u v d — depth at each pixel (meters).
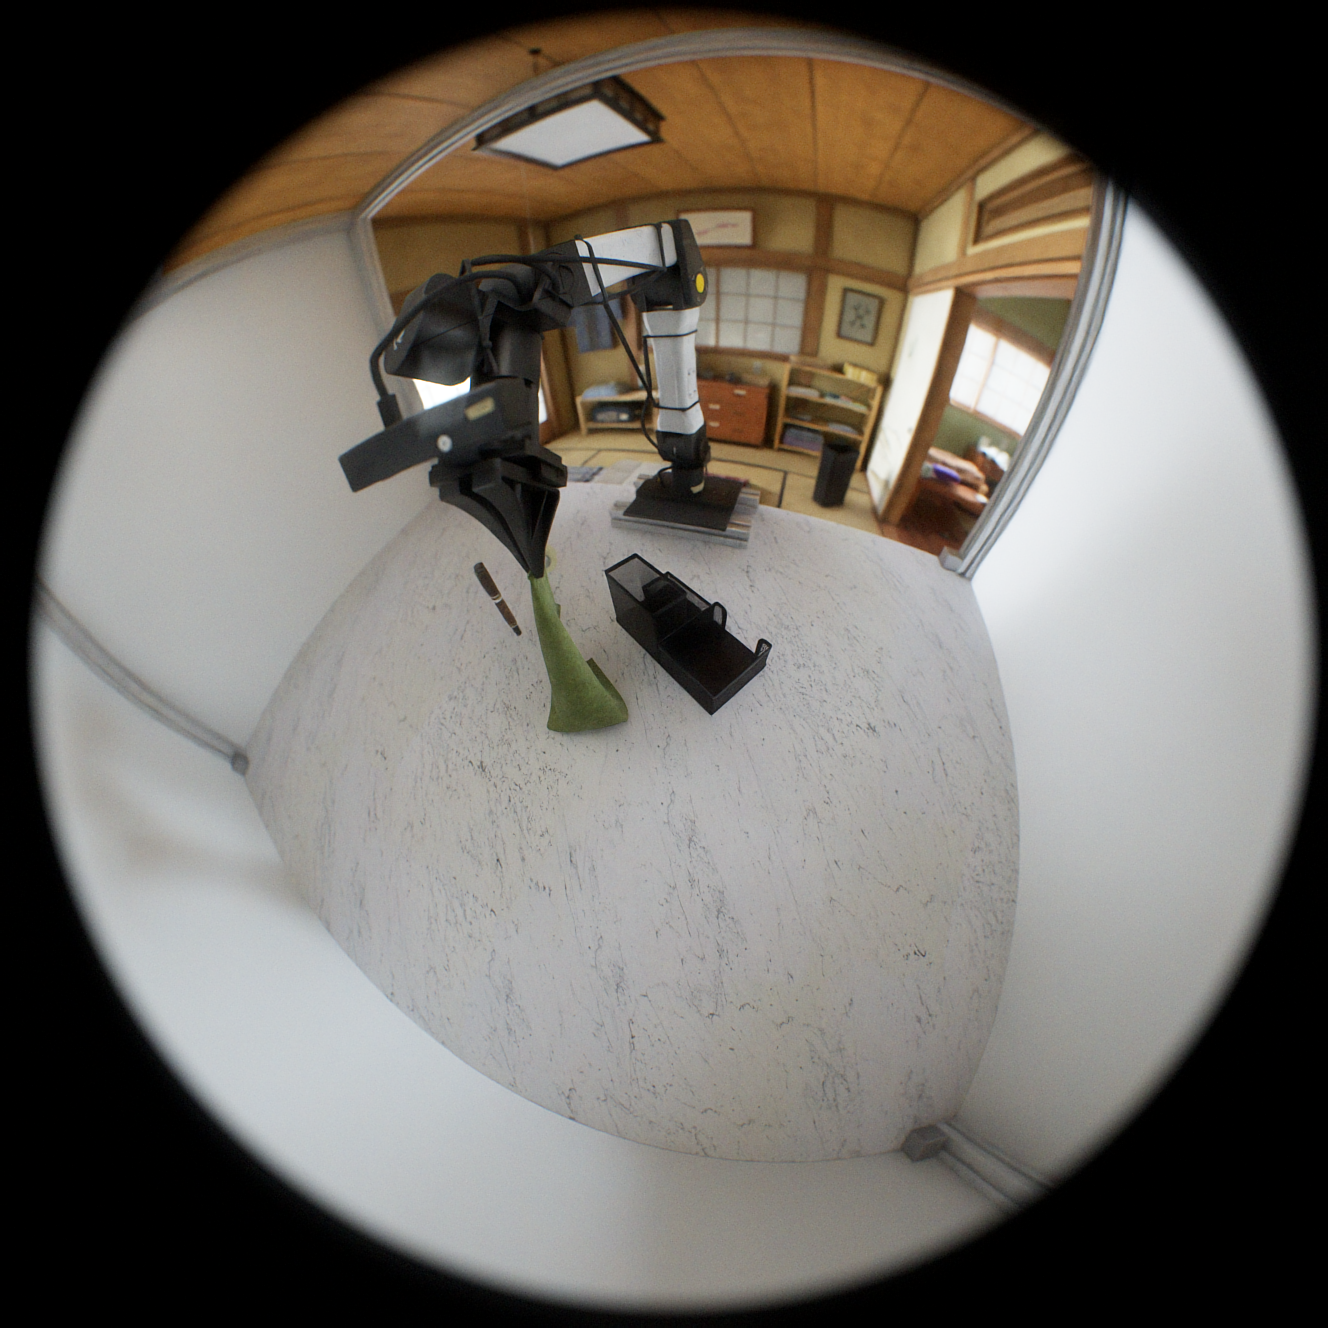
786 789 0.343
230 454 0.182
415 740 0.381
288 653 0.464
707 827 0.325
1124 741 0.136
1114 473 0.134
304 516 0.425
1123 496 0.129
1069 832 0.180
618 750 0.376
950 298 0.723
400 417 0.109
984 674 0.408
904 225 0.741
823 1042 0.178
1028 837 0.246
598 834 0.323
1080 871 0.140
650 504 0.581
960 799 0.310
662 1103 0.146
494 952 0.242
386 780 0.345
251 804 0.270
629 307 2.206
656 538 0.593
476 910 0.267
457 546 0.632
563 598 0.515
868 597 0.501
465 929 0.252
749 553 0.562
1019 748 0.320
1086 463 0.182
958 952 0.203
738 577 0.528
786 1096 0.141
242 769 0.303
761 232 1.282
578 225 1.401
